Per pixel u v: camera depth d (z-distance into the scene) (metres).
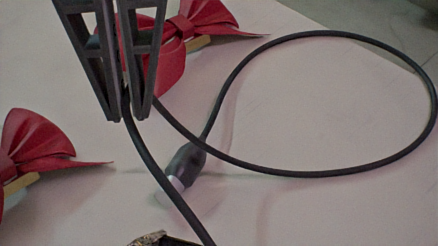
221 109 0.433
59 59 0.457
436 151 0.416
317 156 0.411
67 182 0.395
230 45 0.469
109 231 0.376
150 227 0.378
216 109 0.422
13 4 0.490
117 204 0.387
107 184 0.395
